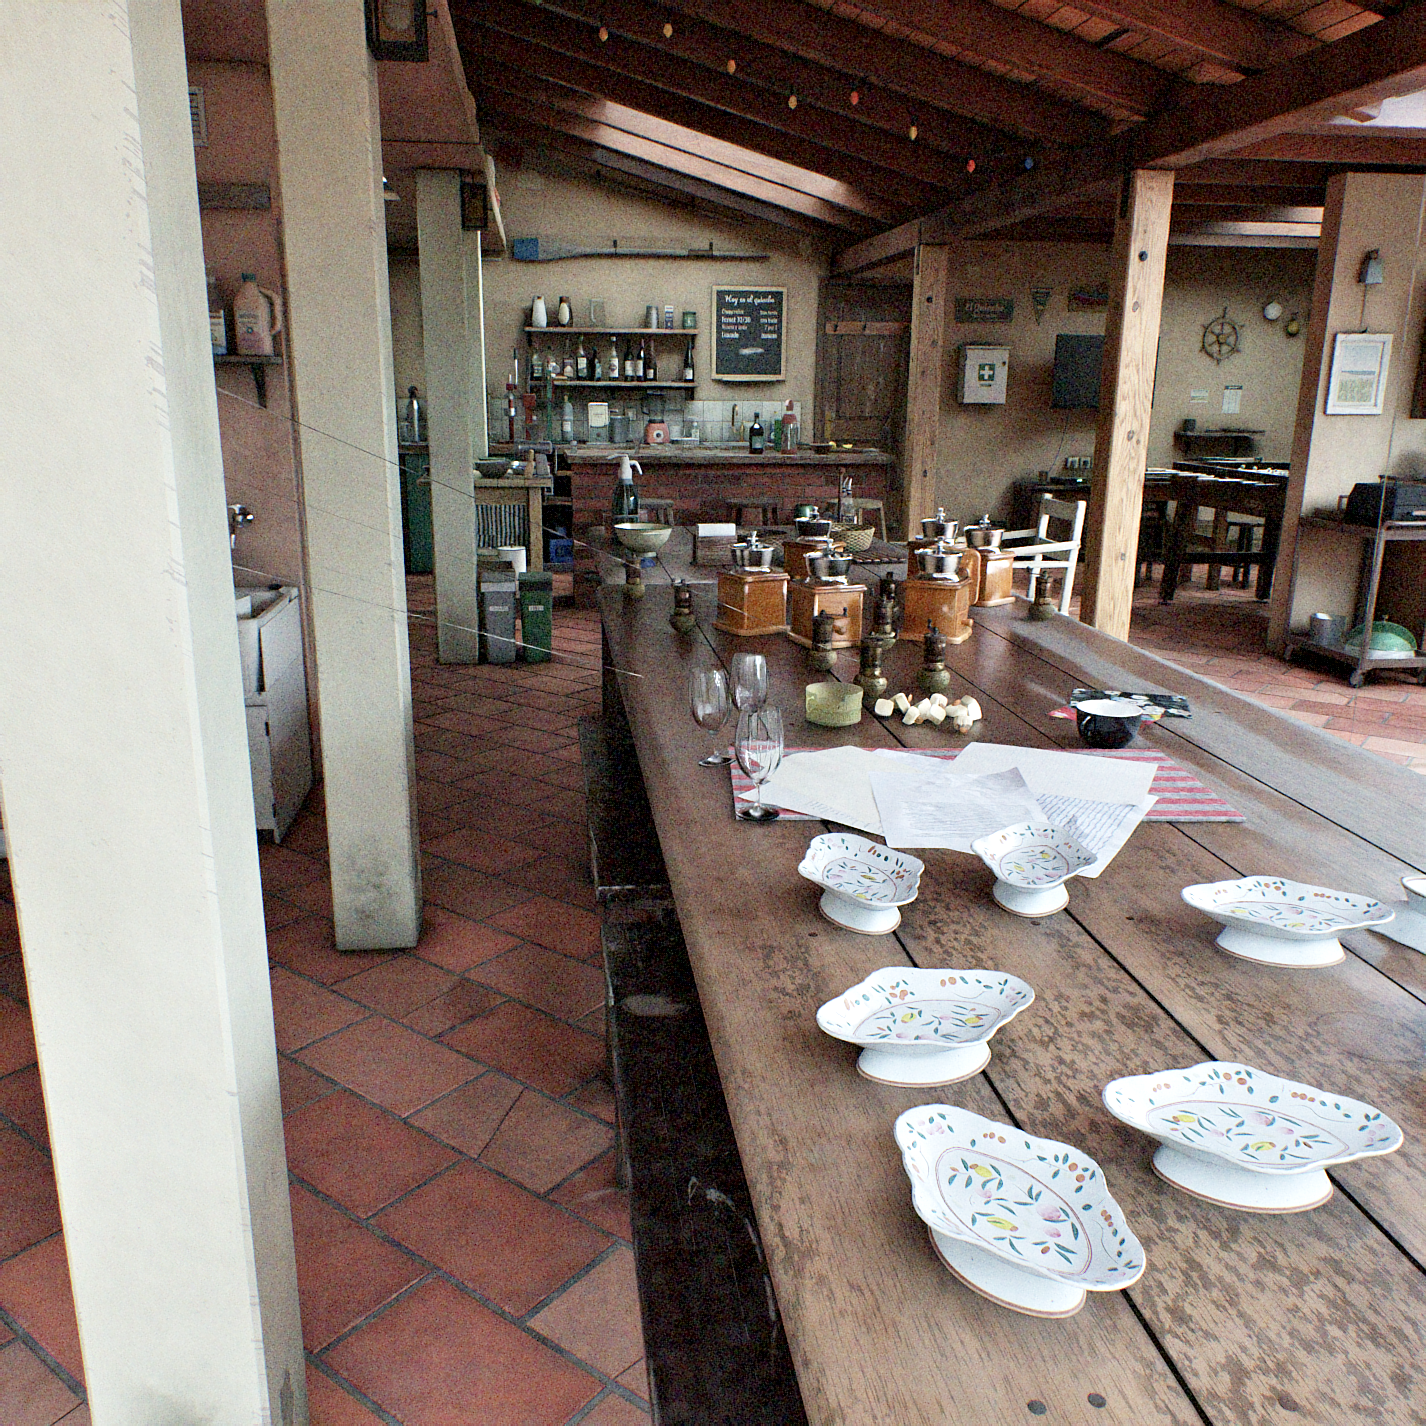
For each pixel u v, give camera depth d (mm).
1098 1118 955
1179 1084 922
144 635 1149
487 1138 2248
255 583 4002
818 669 2427
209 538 1235
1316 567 6158
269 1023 1441
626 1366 1733
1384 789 1746
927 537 3332
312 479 2678
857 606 2644
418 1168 2160
